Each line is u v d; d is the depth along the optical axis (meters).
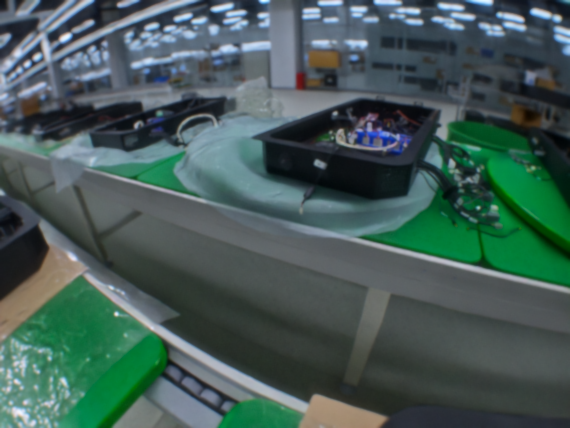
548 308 0.426
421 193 0.674
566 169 0.610
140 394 0.321
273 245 0.722
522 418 0.160
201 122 1.604
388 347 1.154
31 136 2.129
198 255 1.788
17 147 1.780
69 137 1.720
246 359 1.144
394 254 0.563
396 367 1.060
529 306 0.451
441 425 0.180
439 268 0.525
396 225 0.630
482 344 1.077
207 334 1.261
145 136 1.244
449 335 1.160
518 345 1.018
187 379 0.358
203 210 0.790
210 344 1.211
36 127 2.330
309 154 0.696
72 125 1.731
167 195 0.845
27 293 0.436
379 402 0.930
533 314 0.451
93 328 0.390
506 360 0.969
